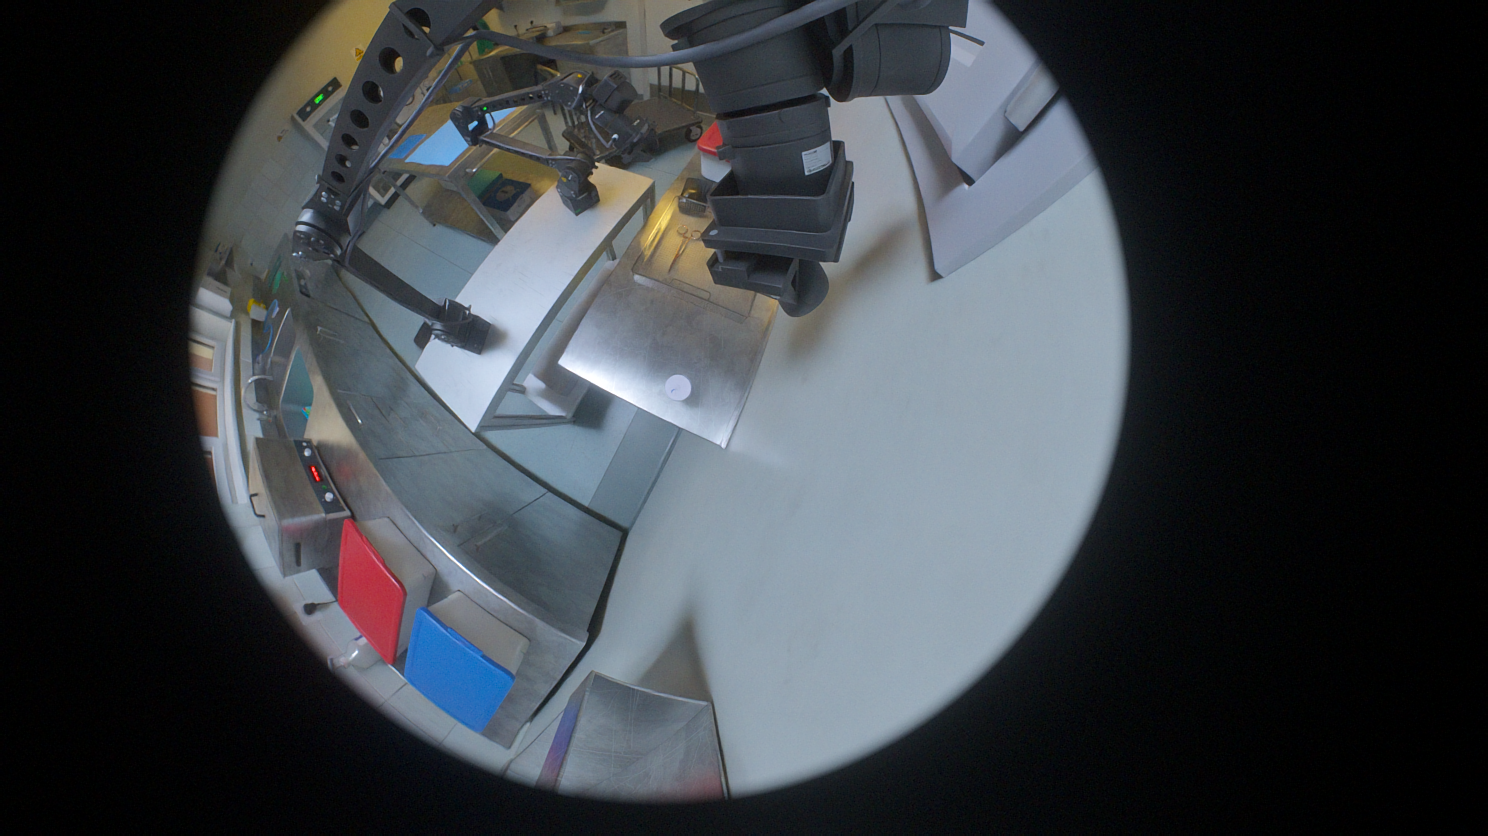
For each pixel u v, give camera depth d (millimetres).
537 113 1028
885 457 105
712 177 632
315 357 558
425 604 323
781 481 202
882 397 130
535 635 341
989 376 59
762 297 536
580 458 1300
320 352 650
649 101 1896
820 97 74
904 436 99
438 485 655
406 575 291
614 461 1297
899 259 155
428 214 1632
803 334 317
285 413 492
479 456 1045
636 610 320
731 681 77
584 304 1299
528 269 697
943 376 87
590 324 523
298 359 588
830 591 82
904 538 66
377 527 345
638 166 1962
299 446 361
